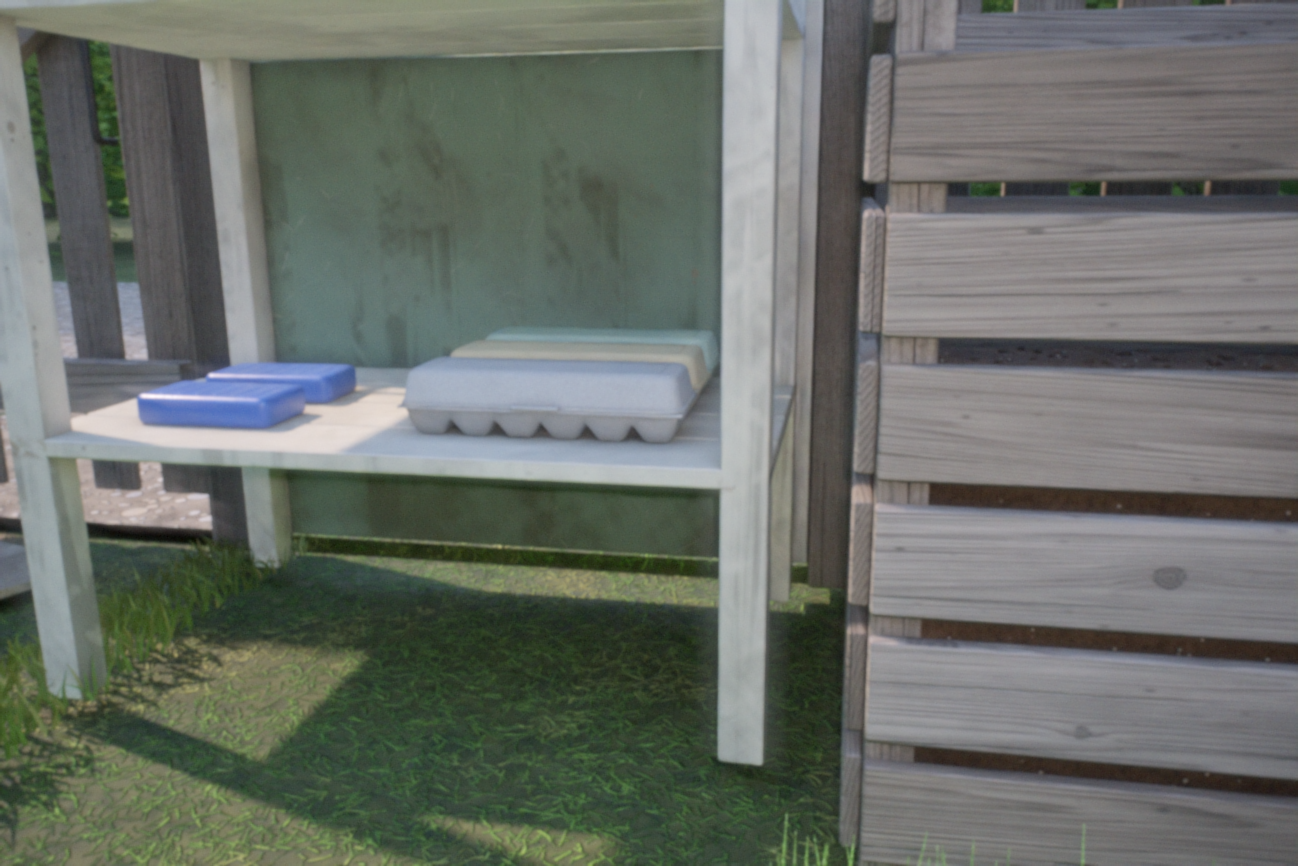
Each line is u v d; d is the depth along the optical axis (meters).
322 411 1.222
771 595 1.426
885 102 0.716
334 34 1.180
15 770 1.088
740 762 1.032
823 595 1.526
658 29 1.163
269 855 0.947
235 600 1.526
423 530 1.554
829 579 1.462
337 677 1.286
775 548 1.409
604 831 0.978
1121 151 0.680
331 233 1.474
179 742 1.140
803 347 1.385
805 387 1.397
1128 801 0.781
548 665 1.313
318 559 1.689
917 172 0.707
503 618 1.455
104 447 1.087
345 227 1.468
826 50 1.304
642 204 1.381
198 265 1.535
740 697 1.015
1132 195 1.357
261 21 1.080
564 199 1.399
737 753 1.029
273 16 1.048
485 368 1.090
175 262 1.640
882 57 0.710
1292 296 0.681
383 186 1.443
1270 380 0.695
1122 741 0.771
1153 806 0.778
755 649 1.000
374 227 1.459
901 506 0.769
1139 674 0.757
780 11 0.886
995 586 0.763
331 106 1.431
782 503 1.393
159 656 1.347
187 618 1.365
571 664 1.315
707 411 1.205
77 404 1.688
